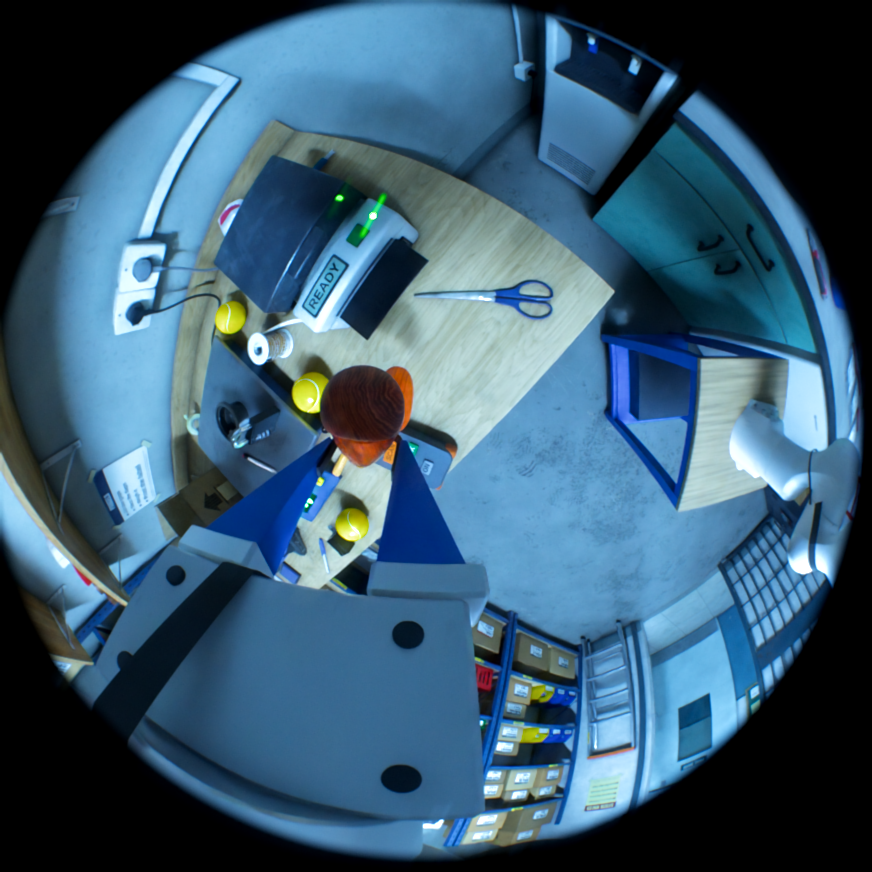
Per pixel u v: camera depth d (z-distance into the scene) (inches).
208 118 4.21
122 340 11.32
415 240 11.94
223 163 8.61
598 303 10.92
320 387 15.11
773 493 26.62
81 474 10.78
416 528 3.45
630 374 34.54
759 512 34.05
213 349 16.22
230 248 9.46
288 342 16.29
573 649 73.38
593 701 42.88
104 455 13.69
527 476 52.81
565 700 50.64
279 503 3.68
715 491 16.09
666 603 54.33
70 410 8.13
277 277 9.47
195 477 28.23
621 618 61.28
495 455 53.11
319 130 11.65
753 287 9.81
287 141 10.41
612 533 51.72
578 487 50.42
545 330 12.31
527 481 53.20
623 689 39.24
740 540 38.81
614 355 35.31
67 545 5.44
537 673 61.32
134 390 15.12
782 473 6.99
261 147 9.36
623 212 21.13
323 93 7.92
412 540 3.23
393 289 11.31
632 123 8.30
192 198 9.05
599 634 66.69
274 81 4.44
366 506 19.93
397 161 10.35
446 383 14.81
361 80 8.12
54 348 4.80
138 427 17.55
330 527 22.19
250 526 3.11
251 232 8.89
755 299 10.54
